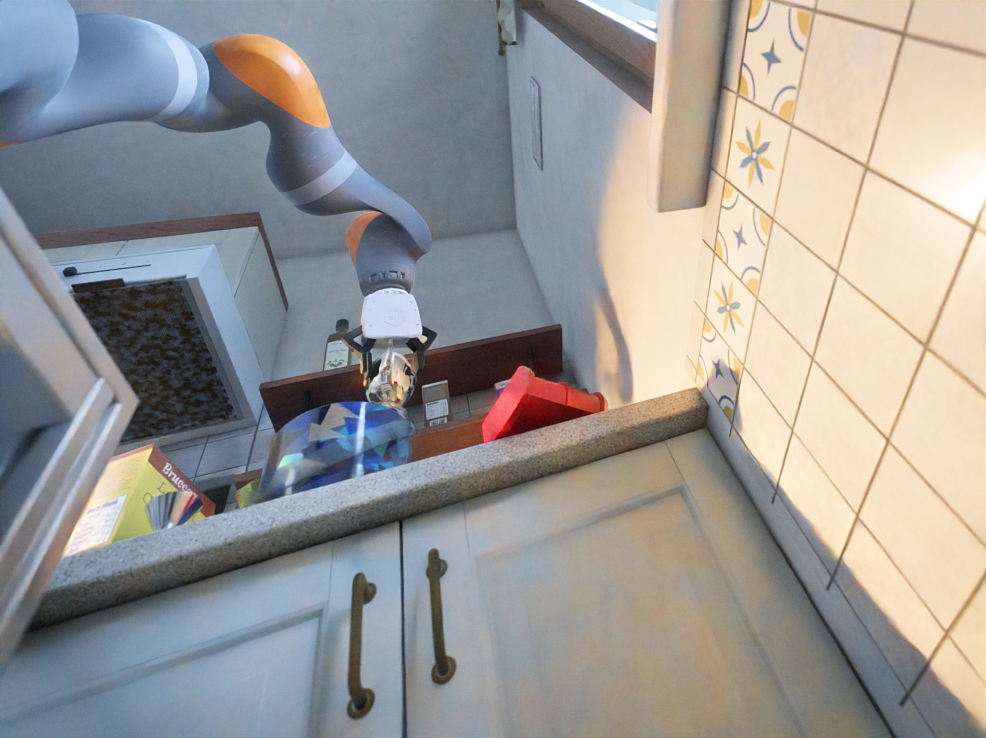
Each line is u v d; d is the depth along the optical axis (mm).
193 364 1260
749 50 551
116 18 684
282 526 574
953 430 382
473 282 2001
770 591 588
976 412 363
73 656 497
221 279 1293
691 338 779
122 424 369
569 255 1473
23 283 312
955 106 348
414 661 512
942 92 356
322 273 1982
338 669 502
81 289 1102
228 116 899
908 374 414
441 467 645
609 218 1093
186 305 1193
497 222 2310
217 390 1312
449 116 2030
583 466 706
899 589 453
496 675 513
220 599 545
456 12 1875
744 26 554
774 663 532
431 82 1950
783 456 593
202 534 559
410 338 1054
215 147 1790
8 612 263
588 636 540
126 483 665
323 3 1719
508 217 2319
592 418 725
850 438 485
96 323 1142
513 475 673
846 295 466
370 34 1808
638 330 1016
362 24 1786
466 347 1454
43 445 315
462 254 2157
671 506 673
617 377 1191
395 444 802
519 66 1791
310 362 1602
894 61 388
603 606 565
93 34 657
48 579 288
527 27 1589
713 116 631
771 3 508
